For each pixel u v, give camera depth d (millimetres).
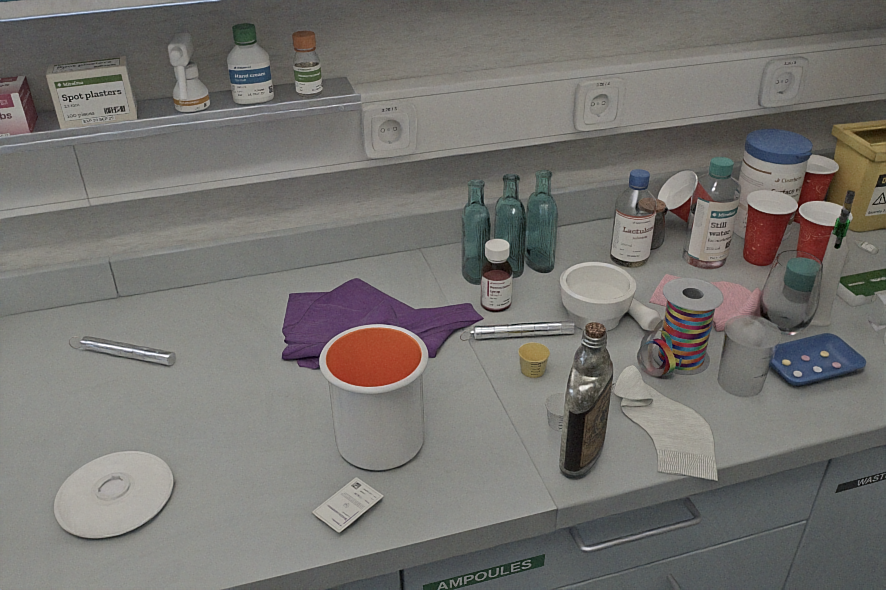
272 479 982
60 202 1169
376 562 900
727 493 1074
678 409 1072
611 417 1064
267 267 1358
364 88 1233
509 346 1192
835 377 1124
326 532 915
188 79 1110
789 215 1302
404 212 1389
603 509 965
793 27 1421
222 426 1060
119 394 1115
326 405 1091
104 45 1122
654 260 1383
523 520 934
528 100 1295
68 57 1117
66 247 1263
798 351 1160
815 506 1156
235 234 1333
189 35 1102
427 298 1298
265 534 913
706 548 1135
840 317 1240
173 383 1133
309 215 1353
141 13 1114
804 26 1426
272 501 953
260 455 1016
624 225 1322
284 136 1213
